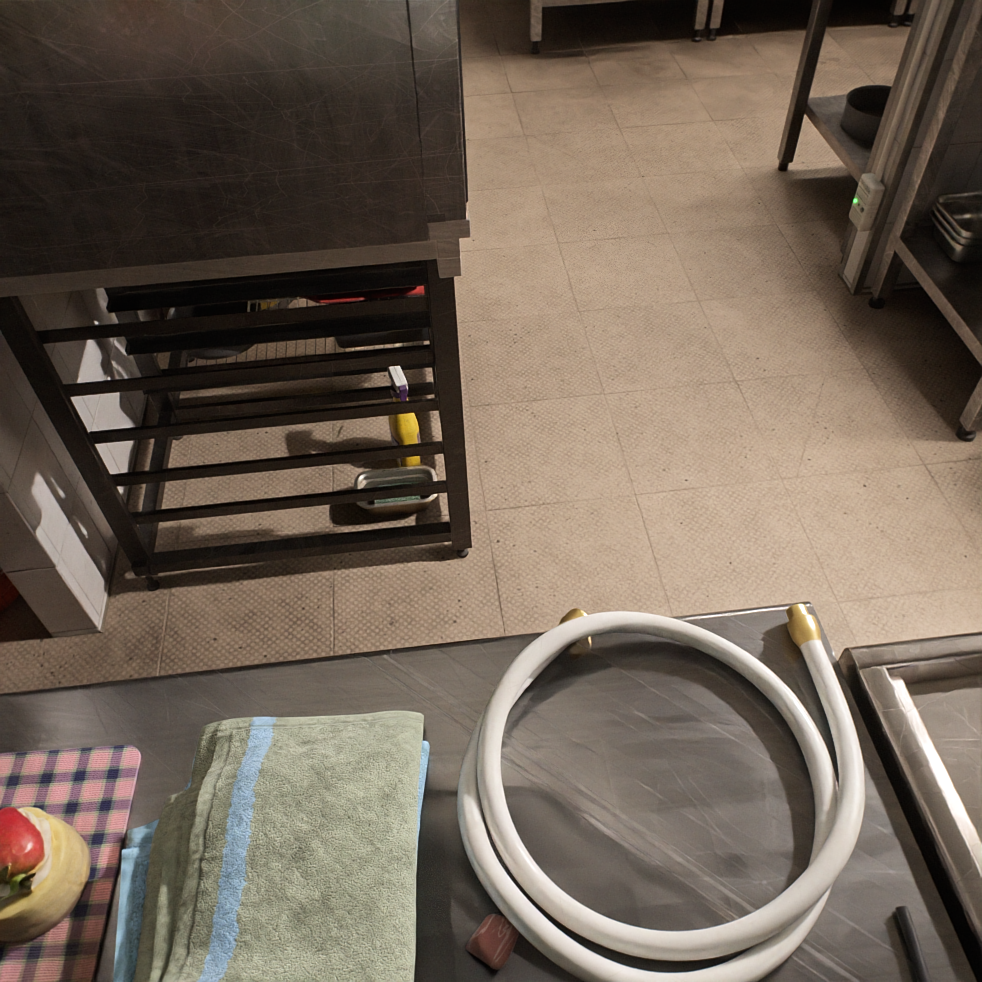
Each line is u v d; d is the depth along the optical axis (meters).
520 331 2.320
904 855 0.593
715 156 2.901
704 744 0.648
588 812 0.616
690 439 2.045
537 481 1.968
